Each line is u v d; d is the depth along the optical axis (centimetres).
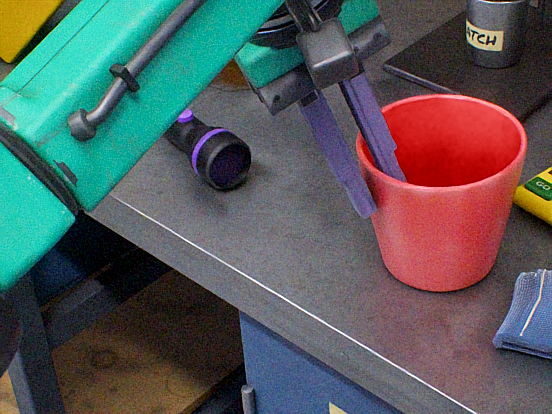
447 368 71.4
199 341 172.6
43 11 100.2
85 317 135.1
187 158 91.3
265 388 87.8
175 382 166.2
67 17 51.6
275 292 78.0
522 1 92.9
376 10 64.7
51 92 47.9
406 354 72.5
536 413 68.1
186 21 49.3
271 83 64.6
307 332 77.3
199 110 96.8
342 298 77.1
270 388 87.3
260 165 89.9
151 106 50.1
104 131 48.9
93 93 48.1
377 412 78.2
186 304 179.3
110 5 50.4
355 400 79.4
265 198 86.4
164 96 50.4
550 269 78.0
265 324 80.8
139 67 48.2
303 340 78.2
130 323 176.8
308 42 57.0
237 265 80.5
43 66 49.7
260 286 78.8
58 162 47.7
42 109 47.3
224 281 82.0
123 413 162.2
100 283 136.1
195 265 83.9
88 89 47.9
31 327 128.1
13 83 50.0
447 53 99.7
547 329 70.6
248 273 79.7
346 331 74.5
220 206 86.0
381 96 96.5
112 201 88.4
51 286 133.7
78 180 48.5
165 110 50.6
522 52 98.9
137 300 180.8
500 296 76.2
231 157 86.6
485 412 68.4
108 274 137.3
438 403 70.5
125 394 165.1
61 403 136.6
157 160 91.4
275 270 79.8
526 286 74.7
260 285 78.8
